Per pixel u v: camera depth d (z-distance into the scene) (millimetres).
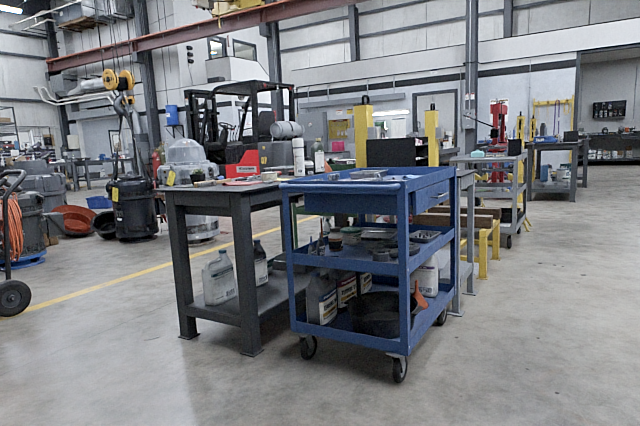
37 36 19267
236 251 2171
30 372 2190
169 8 15830
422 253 1958
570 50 9886
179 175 4584
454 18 16404
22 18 18867
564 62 9972
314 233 5187
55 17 17936
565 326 2402
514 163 3878
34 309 3088
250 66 17552
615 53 11301
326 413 1738
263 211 7106
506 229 4010
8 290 2936
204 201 2226
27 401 1932
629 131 12341
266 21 13019
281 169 2998
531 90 10413
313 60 19870
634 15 13843
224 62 16677
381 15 17954
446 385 1891
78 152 19989
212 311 2341
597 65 12624
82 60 17926
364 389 1892
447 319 2570
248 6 13271
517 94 10579
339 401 1814
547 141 6571
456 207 2445
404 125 12131
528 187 6747
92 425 1738
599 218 5229
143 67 16464
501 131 8159
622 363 1998
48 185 5864
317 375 2024
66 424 1753
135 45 16068
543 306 2690
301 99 13670
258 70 17991
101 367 2203
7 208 2975
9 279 3004
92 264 4258
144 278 3703
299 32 19999
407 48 17621
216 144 8770
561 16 14814
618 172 10426
